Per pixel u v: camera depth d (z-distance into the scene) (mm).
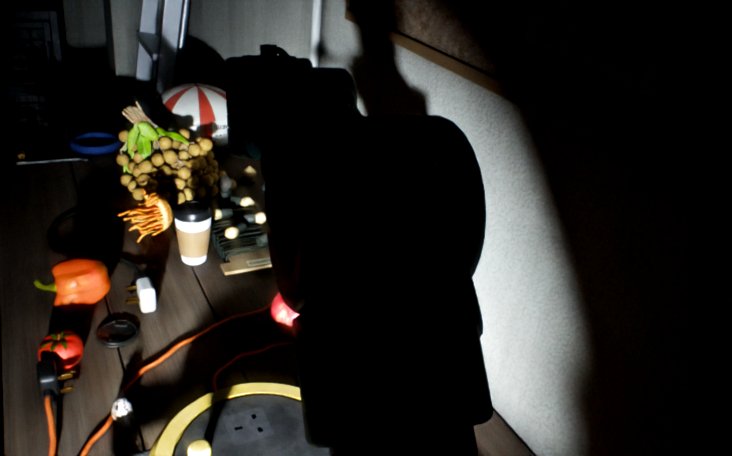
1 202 1320
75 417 837
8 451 779
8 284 1076
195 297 1095
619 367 710
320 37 1300
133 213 1202
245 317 1056
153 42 2234
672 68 594
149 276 1137
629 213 671
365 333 310
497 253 878
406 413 301
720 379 601
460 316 327
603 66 664
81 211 1308
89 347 958
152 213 1227
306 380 330
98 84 3313
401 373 305
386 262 317
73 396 869
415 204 327
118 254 1190
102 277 1024
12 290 1063
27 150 1557
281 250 353
